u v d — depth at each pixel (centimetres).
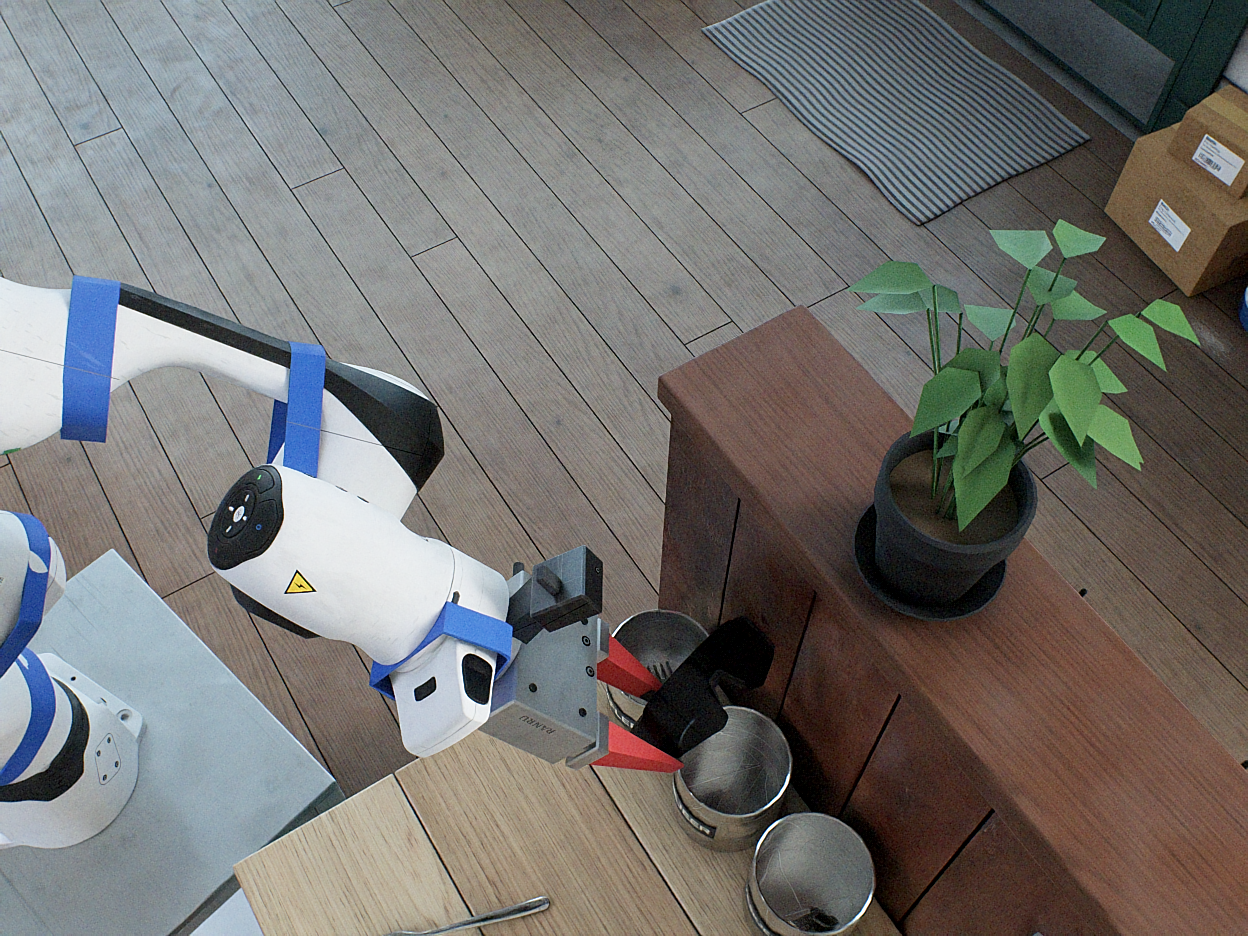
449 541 230.5
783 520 87.2
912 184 284.7
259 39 314.7
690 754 110.9
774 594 95.6
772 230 277.1
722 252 273.1
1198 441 244.7
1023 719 78.8
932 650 81.6
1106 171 289.0
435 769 112.7
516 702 77.5
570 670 82.7
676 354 256.5
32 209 279.5
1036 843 75.2
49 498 235.3
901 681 81.5
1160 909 72.1
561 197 282.6
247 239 274.4
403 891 106.5
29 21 318.5
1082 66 302.5
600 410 248.1
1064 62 306.9
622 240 275.0
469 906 105.9
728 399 93.3
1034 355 61.5
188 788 123.9
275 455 86.3
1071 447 67.0
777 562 92.1
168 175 286.0
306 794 123.7
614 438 244.2
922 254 273.2
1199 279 261.6
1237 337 260.2
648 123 297.3
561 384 251.8
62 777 112.9
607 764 85.2
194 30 316.6
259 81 305.2
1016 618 83.0
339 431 79.5
